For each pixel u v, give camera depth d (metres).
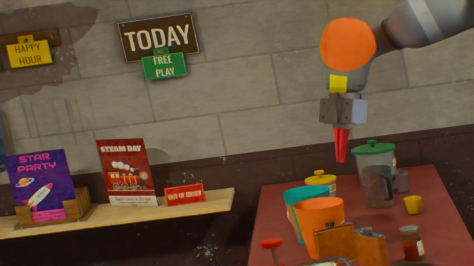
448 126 3.948
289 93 3.947
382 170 3.428
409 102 3.935
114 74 3.959
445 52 3.889
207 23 3.904
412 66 3.905
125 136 4.009
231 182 4.030
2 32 3.943
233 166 4.016
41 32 3.919
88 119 4.001
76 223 3.826
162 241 4.092
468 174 3.984
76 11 3.914
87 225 3.818
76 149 4.028
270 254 3.134
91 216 3.897
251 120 3.975
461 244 2.974
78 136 4.016
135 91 3.970
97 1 3.904
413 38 2.862
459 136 3.954
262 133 3.984
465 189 3.996
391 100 3.936
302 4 3.874
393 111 3.944
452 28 2.856
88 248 4.111
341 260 2.259
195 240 4.085
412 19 2.841
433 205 3.401
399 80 3.919
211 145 4.002
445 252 2.926
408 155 3.978
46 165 3.824
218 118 3.978
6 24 3.936
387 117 3.950
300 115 3.963
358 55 2.875
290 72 3.930
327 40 2.885
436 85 3.917
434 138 3.960
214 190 4.024
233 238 4.077
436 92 3.922
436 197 3.489
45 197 3.850
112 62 3.950
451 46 3.884
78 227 3.821
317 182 3.583
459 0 2.869
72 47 3.944
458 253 2.902
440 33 2.853
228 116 3.975
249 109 3.966
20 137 4.027
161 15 3.905
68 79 3.971
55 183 3.837
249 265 3.060
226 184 4.032
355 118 2.881
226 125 3.983
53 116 4.004
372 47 2.901
